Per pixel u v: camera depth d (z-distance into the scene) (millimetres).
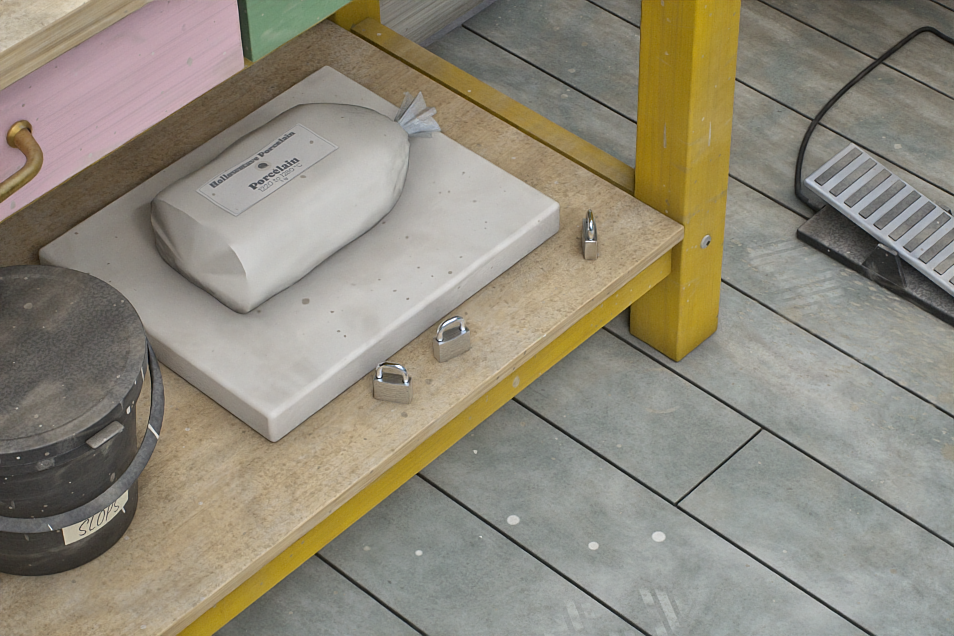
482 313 2306
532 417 2480
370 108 2474
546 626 2280
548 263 2356
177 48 1683
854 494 2394
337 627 2284
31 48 1530
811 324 2571
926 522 2365
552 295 2323
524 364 2313
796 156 2774
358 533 2369
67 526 2006
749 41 2933
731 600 2299
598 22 2967
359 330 2236
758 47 2924
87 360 1996
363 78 2575
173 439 2194
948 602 2292
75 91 1625
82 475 1995
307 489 2146
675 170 2355
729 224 2691
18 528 1985
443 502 2397
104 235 2339
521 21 2972
